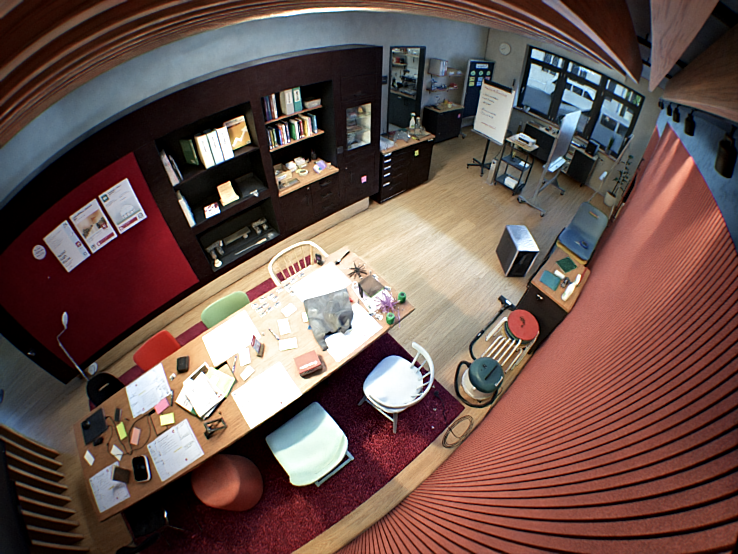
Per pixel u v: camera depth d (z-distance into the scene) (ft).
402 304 7.484
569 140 13.057
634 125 12.160
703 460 0.371
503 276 11.381
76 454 5.642
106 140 4.532
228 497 5.012
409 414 7.939
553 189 16.291
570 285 6.839
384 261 11.793
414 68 18.275
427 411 7.992
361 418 7.869
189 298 9.782
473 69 16.535
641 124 11.346
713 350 0.642
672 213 2.180
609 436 1.186
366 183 12.338
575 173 16.589
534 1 1.150
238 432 5.298
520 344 7.643
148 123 5.154
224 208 8.566
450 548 1.672
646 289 2.088
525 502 1.464
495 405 7.280
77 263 5.435
